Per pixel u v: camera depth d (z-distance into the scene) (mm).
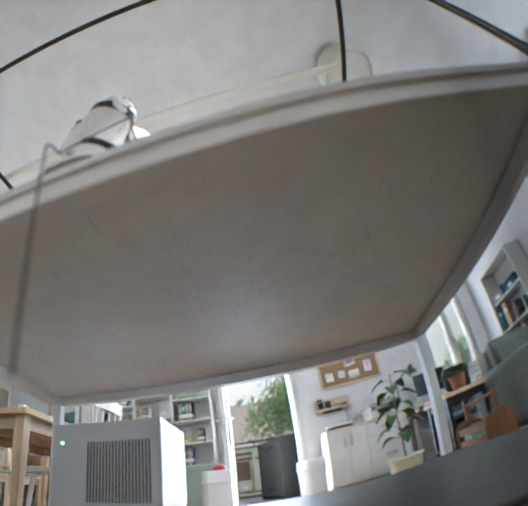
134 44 1895
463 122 330
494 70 216
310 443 3423
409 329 1061
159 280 833
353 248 680
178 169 500
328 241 669
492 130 307
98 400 1667
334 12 1408
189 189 587
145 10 1689
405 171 468
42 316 1010
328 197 563
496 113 275
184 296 891
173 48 1892
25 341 1168
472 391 1189
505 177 366
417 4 1064
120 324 1036
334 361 1210
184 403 4289
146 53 1943
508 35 202
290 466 3772
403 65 1520
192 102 1401
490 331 2403
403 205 541
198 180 568
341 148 465
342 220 609
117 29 1815
